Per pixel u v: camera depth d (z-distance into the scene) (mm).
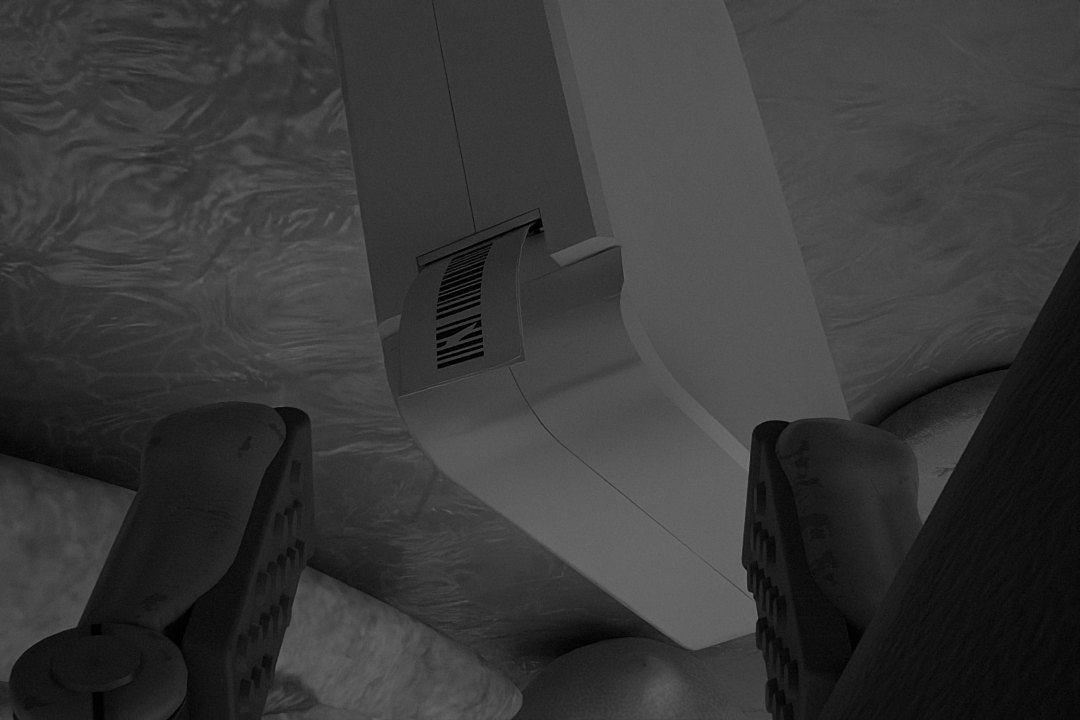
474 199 204
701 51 269
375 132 214
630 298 192
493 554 456
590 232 196
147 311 357
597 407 195
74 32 295
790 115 337
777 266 258
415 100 214
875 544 161
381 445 408
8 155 316
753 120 283
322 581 408
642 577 228
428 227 205
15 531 351
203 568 156
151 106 311
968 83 336
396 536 442
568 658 485
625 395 194
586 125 203
